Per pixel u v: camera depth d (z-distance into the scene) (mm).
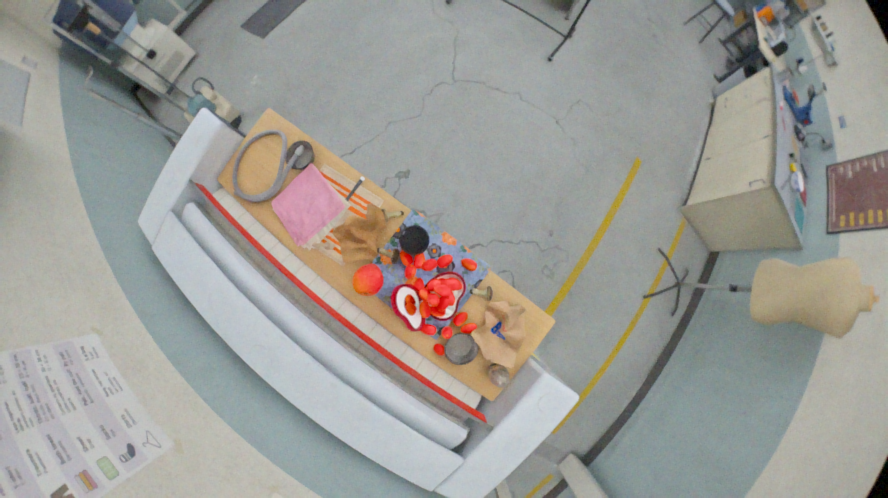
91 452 137
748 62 1218
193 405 401
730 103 1358
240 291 593
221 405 463
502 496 757
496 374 624
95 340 285
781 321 635
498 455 569
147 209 588
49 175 324
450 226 1652
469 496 564
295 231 694
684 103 1700
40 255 225
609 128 1681
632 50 1714
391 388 603
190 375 458
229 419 448
